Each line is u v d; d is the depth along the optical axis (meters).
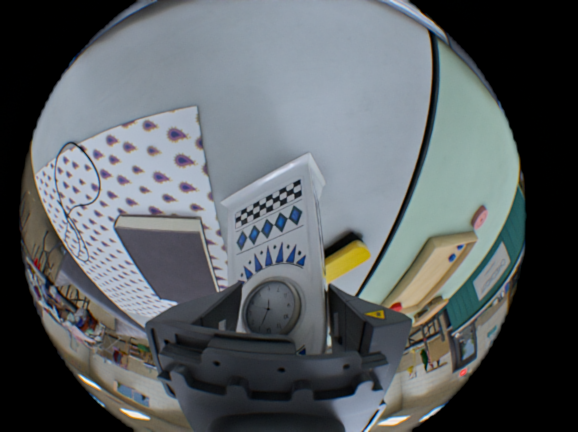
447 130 0.181
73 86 0.110
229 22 0.120
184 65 0.146
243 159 0.221
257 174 0.234
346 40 0.132
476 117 0.151
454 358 2.255
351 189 0.249
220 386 0.051
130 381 3.970
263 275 0.159
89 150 0.185
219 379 0.052
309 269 0.141
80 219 0.265
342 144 0.210
